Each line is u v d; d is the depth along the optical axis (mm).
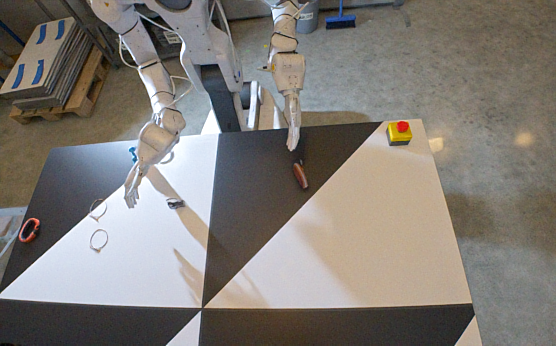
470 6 2345
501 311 1318
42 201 1023
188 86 2310
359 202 865
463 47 2132
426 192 851
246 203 912
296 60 788
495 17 2248
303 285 777
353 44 2290
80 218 967
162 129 829
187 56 1012
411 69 2092
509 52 2055
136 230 918
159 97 912
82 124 2283
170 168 1012
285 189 917
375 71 2126
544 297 1313
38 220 981
